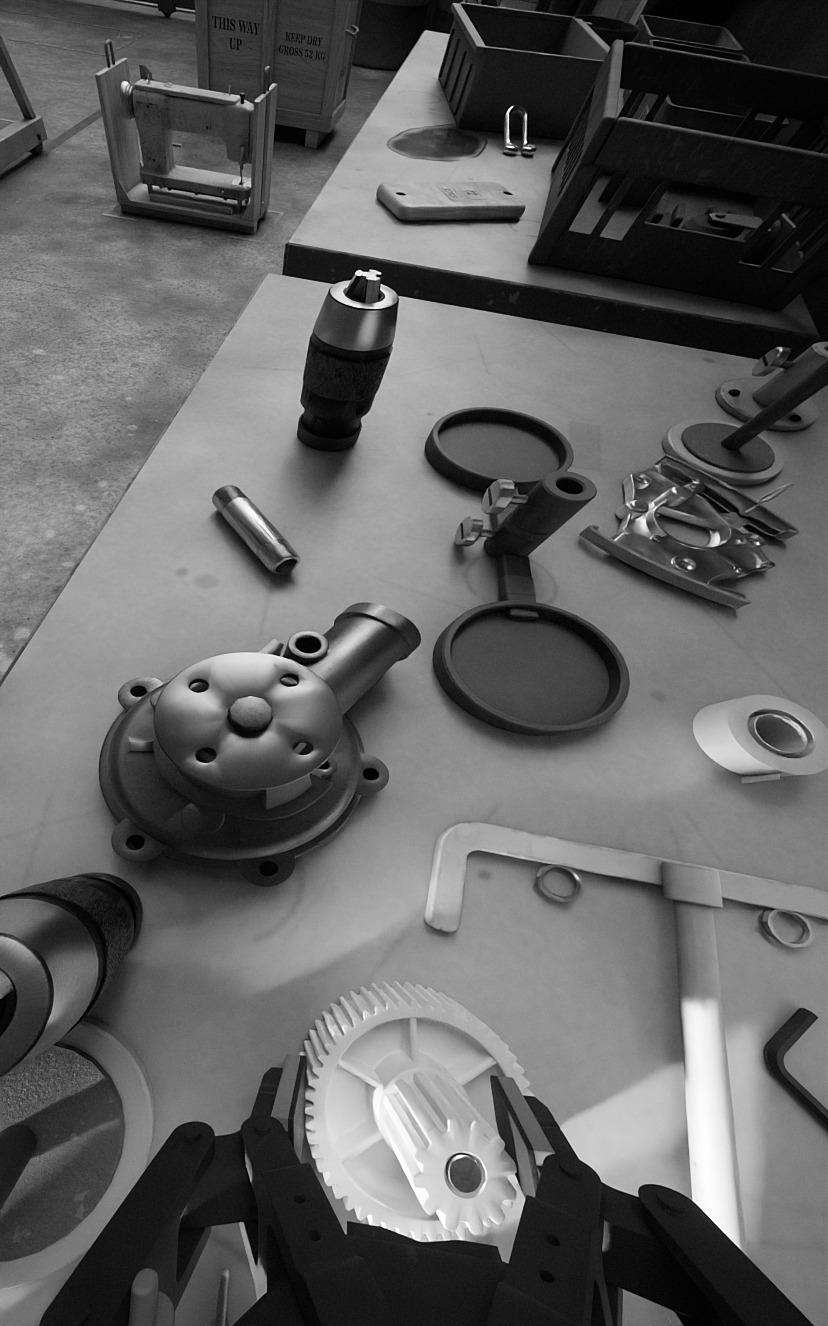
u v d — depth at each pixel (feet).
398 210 1.656
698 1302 0.315
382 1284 0.291
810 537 1.082
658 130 1.263
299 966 0.630
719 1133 0.538
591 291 1.543
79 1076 0.541
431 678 0.844
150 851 0.633
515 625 0.890
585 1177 0.370
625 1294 0.513
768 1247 0.538
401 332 1.351
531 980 0.641
